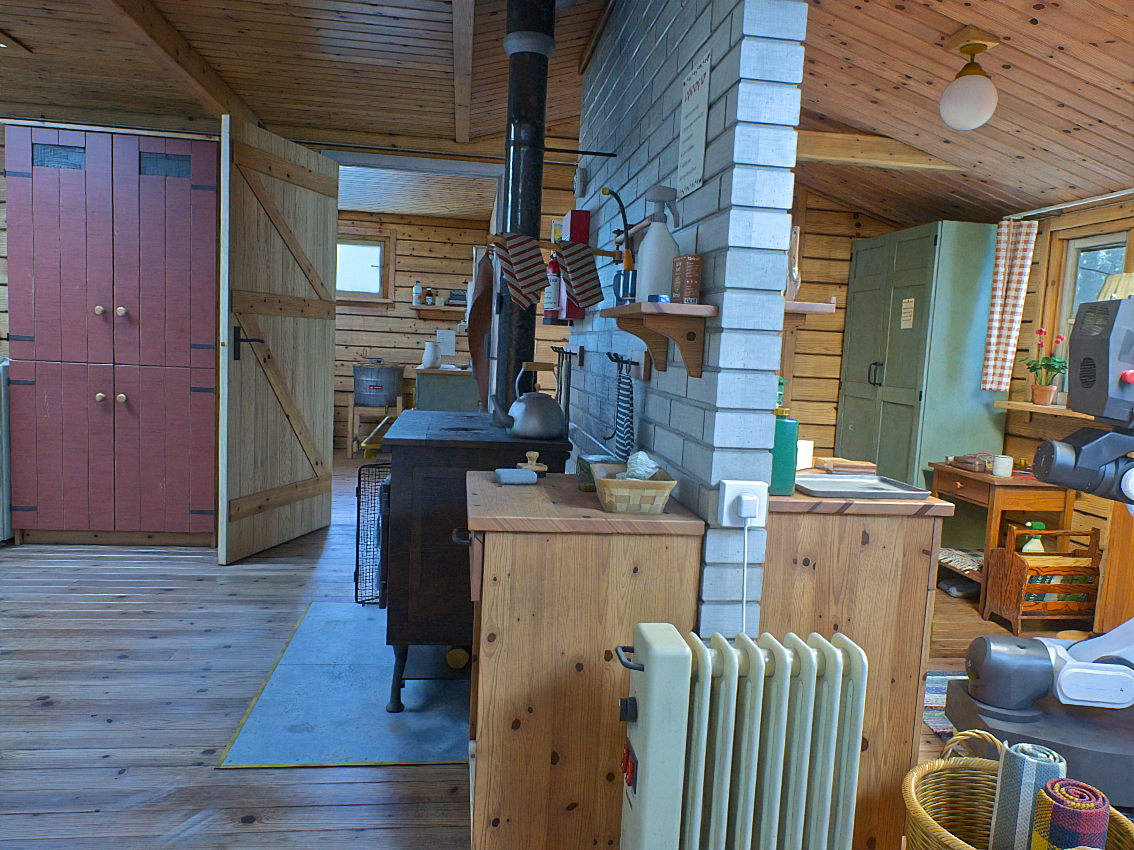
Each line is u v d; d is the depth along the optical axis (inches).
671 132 76.00
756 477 60.75
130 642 107.26
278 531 157.80
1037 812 54.21
